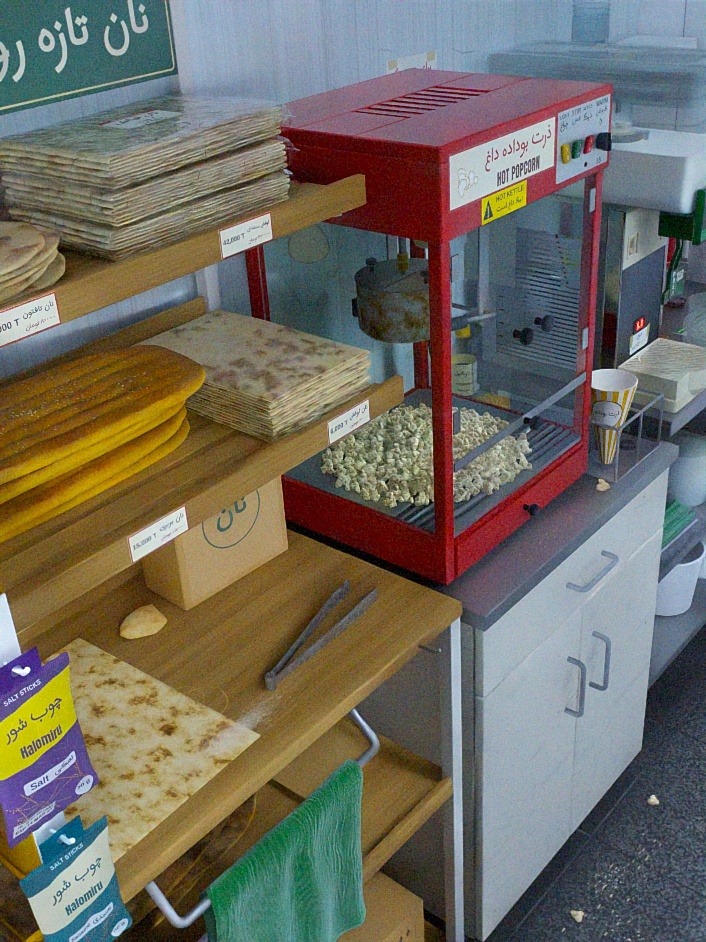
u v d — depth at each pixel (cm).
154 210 122.4
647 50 236.8
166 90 155.8
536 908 217.4
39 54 133.0
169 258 118.0
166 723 141.8
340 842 143.8
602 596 198.5
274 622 159.3
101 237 120.6
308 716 141.4
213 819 128.4
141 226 122.4
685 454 253.2
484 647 167.3
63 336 154.1
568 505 188.1
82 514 127.4
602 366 214.1
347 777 141.0
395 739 192.2
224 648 154.7
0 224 121.0
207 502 126.2
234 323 160.5
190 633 158.2
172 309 162.5
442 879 201.0
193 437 142.1
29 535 123.3
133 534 118.4
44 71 134.1
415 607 160.4
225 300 176.7
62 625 161.7
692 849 227.7
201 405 146.3
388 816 172.8
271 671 147.0
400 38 191.6
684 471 253.1
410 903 193.4
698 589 279.3
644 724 260.7
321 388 142.9
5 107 131.5
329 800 138.7
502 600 165.7
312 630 156.2
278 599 164.2
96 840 99.0
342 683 146.6
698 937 209.4
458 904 192.6
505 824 193.6
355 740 185.3
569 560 182.7
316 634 156.2
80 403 127.8
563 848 230.0
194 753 136.7
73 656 155.1
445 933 202.0
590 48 241.5
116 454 130.5
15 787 88.6
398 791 177.2
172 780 132.8
